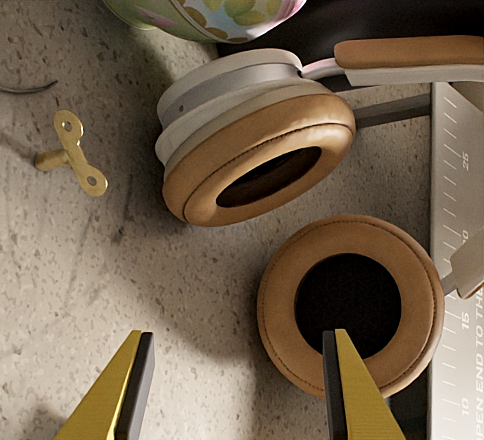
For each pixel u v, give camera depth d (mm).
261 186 513
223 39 467
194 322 509
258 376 546
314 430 583
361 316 537
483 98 744
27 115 436
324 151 482
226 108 450
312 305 543
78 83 463
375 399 148
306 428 577
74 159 428
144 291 482
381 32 497
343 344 167
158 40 513
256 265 557
